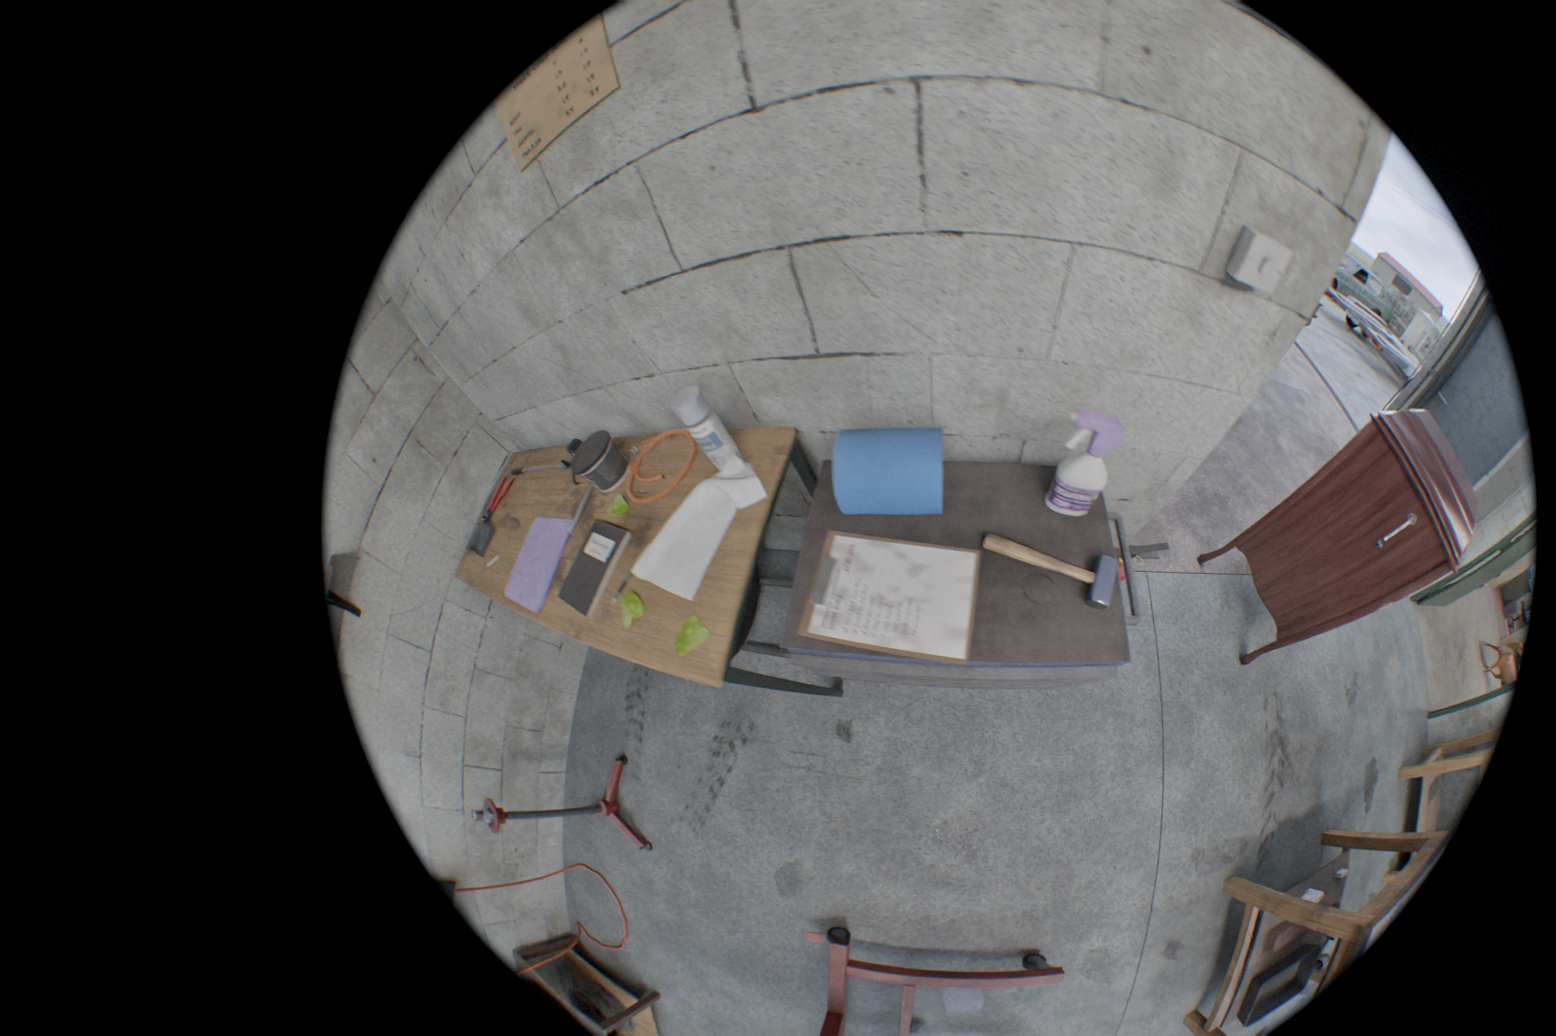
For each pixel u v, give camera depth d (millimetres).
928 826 1021
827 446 891
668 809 999
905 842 993
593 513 670
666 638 528
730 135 268
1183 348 521
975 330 570
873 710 1232
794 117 262
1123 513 1043
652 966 543
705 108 220
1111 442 539
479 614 719
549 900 506
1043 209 371
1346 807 707
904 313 551
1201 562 1427
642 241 387
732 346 615
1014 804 1046
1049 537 705
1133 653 1282
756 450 725
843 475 616
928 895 887
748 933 758
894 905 867
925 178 350
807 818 1032
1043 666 595
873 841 995
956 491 766
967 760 1134
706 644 524
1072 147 284
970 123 276
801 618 642
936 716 1216
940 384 688
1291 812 815
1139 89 185
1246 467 1723
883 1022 555
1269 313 400
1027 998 605
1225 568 1427
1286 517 945
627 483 707
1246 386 552
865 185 360
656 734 1155
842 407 764
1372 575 591
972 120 272
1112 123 240
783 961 703
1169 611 1353
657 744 1134
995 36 163
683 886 830
